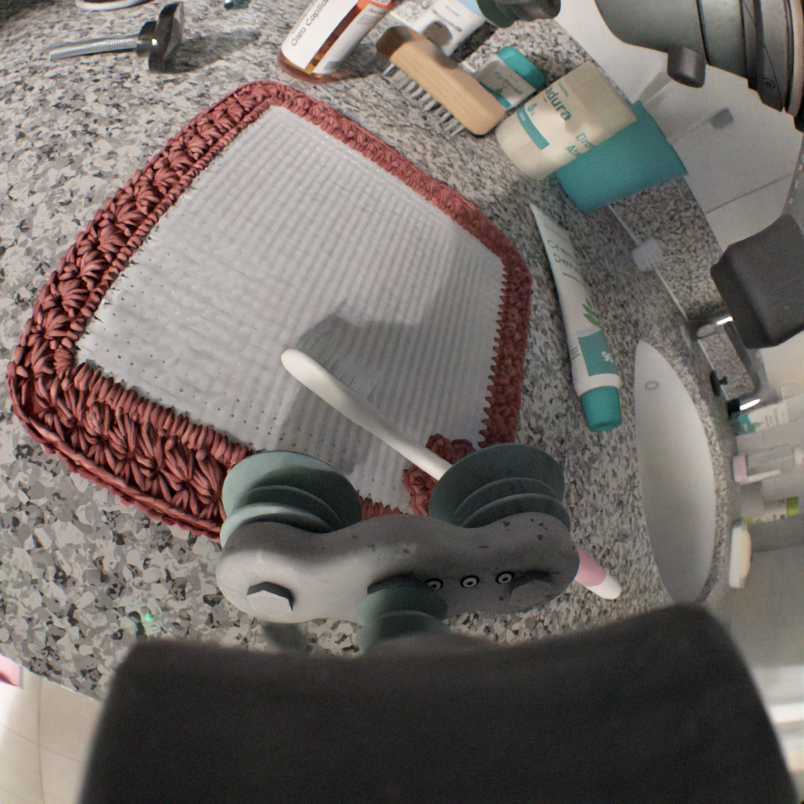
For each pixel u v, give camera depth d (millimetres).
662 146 222
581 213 318
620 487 236
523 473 83
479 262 195
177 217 112
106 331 94
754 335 63
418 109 214
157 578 90
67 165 92
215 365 113
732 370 535
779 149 223
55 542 75
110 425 90
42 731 404
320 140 156
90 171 98
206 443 104
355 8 140
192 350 109
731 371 538
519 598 68
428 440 147
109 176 102
